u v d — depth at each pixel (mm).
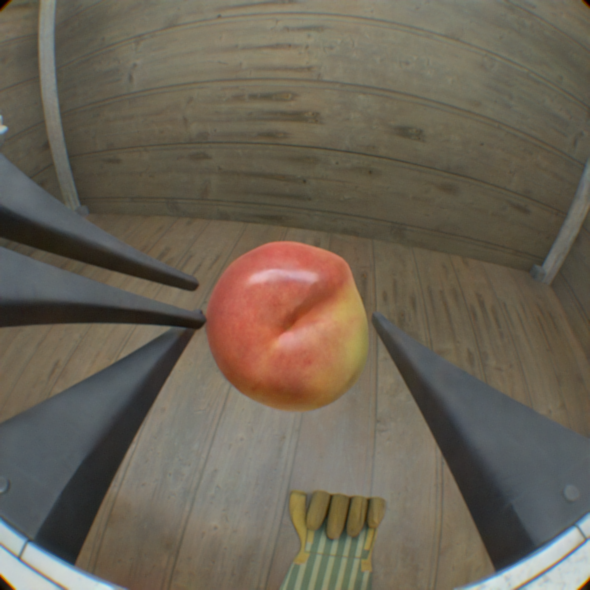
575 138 422
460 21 349
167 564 229
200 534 271
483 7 301
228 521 291
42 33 356
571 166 475
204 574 228
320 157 648
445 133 543
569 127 412
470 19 337
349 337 121
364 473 349
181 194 770
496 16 305
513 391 435
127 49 477
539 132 459
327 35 446
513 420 53
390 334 112
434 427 68
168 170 722
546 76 355
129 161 712
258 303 115
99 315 76
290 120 597
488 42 361
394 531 282
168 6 401
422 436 388
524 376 458
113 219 821
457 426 57
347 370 121
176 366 462
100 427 51
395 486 332
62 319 67
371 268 679
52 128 596
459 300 614
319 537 276
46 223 73
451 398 66
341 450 376
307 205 740
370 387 454
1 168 62
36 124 544
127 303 83
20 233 68
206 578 224
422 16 368
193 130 638
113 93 565
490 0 280
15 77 370
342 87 525
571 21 205
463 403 63
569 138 431
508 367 476
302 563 249
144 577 205
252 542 272
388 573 236
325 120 584
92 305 72
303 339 115
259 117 600
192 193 764
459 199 642
